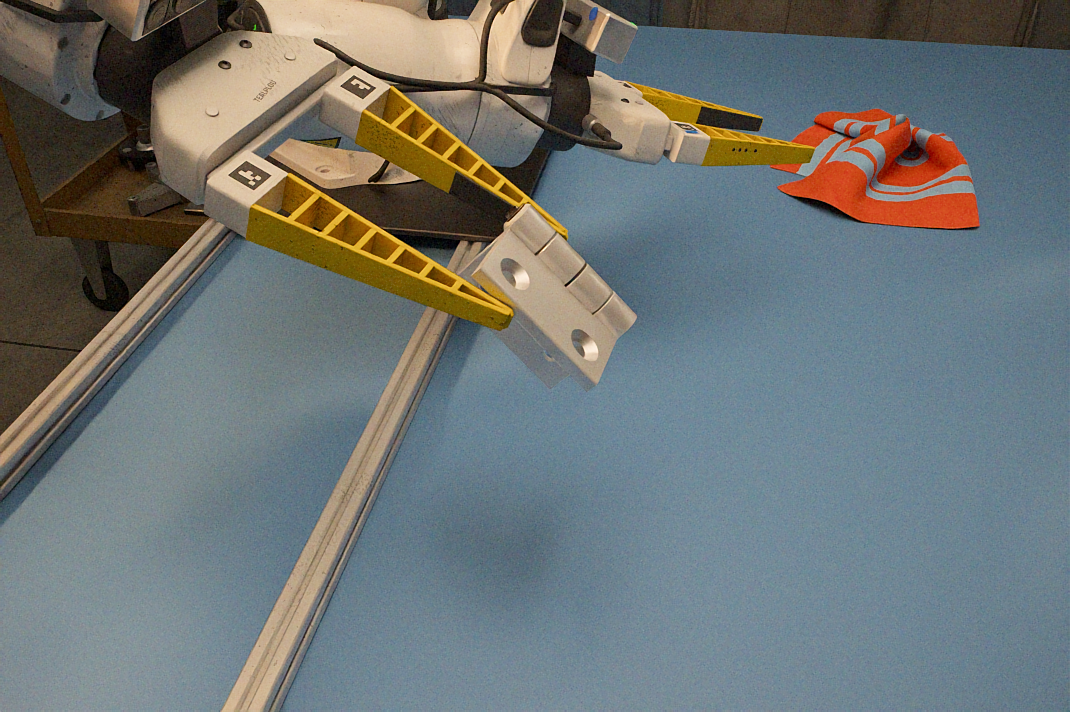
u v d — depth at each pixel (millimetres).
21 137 2942
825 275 808
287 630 497
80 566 559
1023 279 802
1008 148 1006
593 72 642
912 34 1531
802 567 556
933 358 715
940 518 586
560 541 573
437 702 487
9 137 1898
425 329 714
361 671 501
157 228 1963
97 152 2852
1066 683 493
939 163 936
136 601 539
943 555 562
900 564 557
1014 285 794
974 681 494
